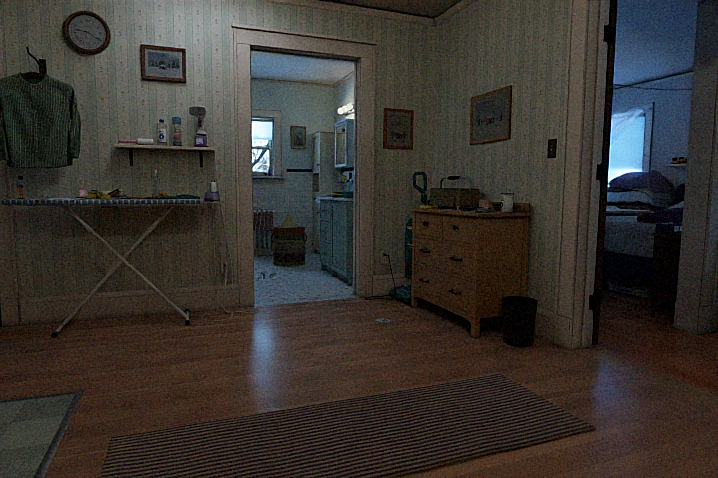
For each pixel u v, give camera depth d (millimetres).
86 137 3199
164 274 3469
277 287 4445
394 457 1611
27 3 3001
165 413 1932
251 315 3452
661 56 5119
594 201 2670
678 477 1509
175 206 3450
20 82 2829
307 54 3743
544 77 2873
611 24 2605
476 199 3402
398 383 2254
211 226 3557
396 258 4151
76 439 1721
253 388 2185
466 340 2906
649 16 3951
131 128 3294
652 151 6251
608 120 2660
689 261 3077
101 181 3259
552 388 2201
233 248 3632
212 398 2076
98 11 3150
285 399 2073
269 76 6207
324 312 3551
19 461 1575
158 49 3291
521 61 3061
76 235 3236
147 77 3280
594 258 2730
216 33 3434
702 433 1786
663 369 2437
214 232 3569
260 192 6494
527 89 3017
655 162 6216
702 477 1508
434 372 2392
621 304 3846
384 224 4076
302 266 5666
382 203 4049
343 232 4584
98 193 3065
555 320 2819
